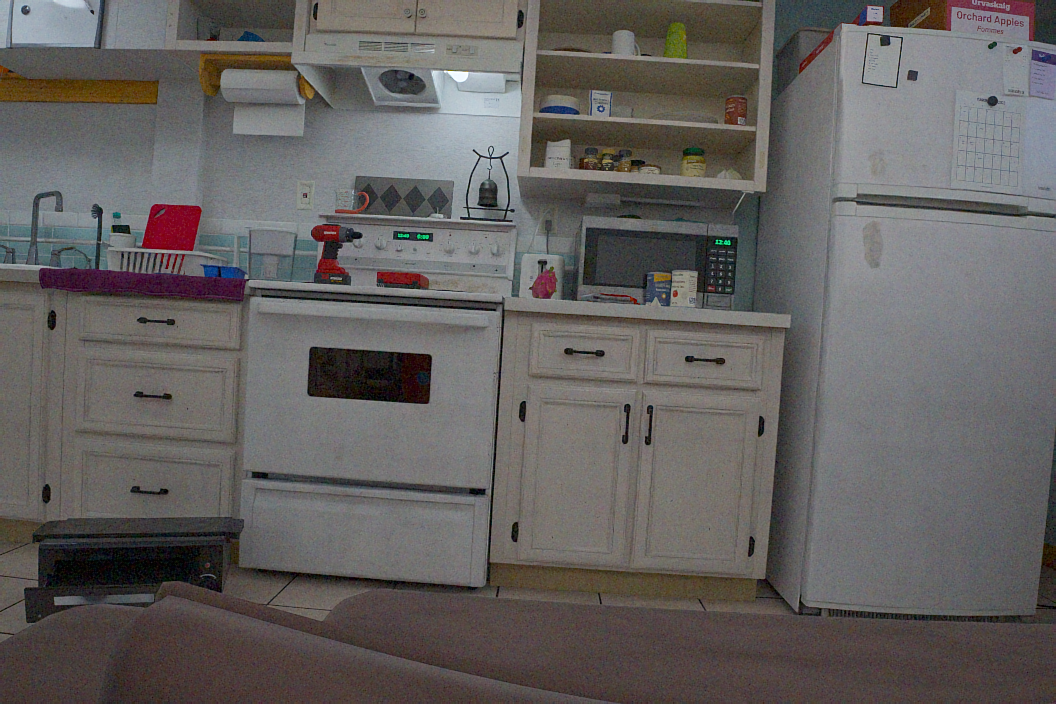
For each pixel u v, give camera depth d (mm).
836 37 1865
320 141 2576
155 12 2248
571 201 2559
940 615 1882
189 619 155
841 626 351
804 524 1903
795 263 2108
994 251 1790
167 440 2013
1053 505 2534
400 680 147
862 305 1815
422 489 1989
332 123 2573
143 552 1629
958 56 1777
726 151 2495
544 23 2468
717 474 1965
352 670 147
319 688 141
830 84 1896
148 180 2595
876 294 1810
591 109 2285
